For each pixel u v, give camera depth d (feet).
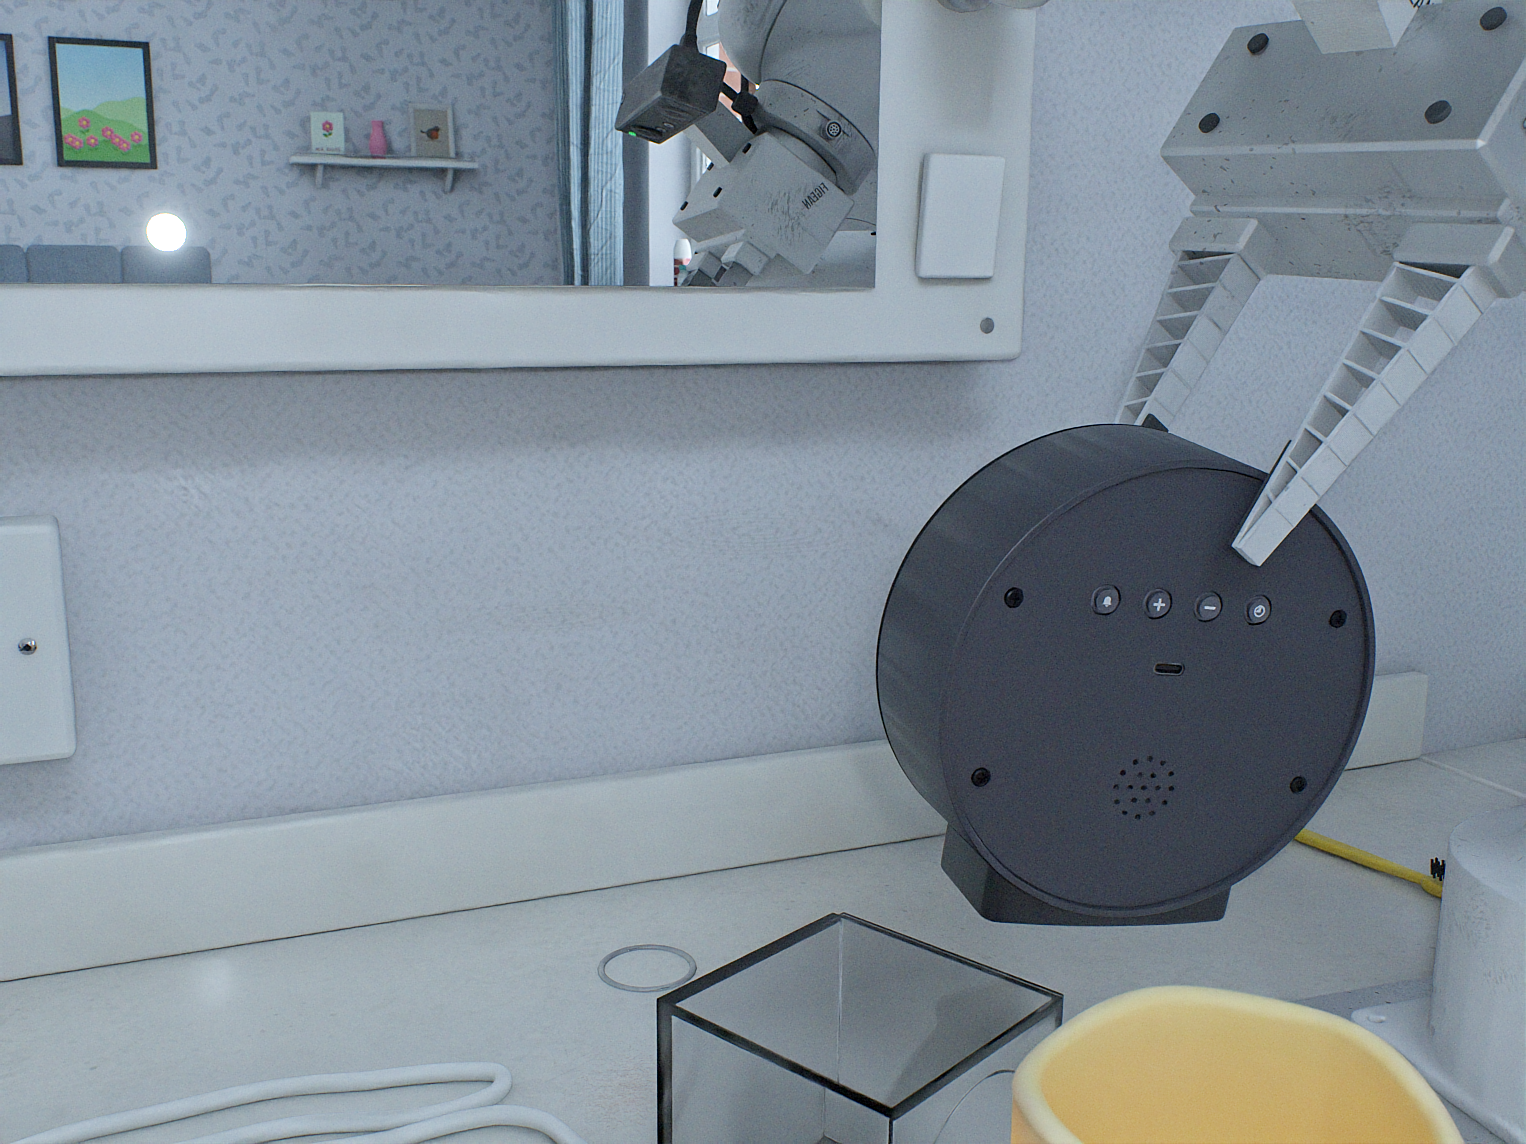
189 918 1.860
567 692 2.050
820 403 2.120
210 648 1.850
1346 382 1.210
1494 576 2.734
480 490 1.948
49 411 1.727
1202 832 1.295
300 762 1.921
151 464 1.782
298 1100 1.541
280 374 1.821
